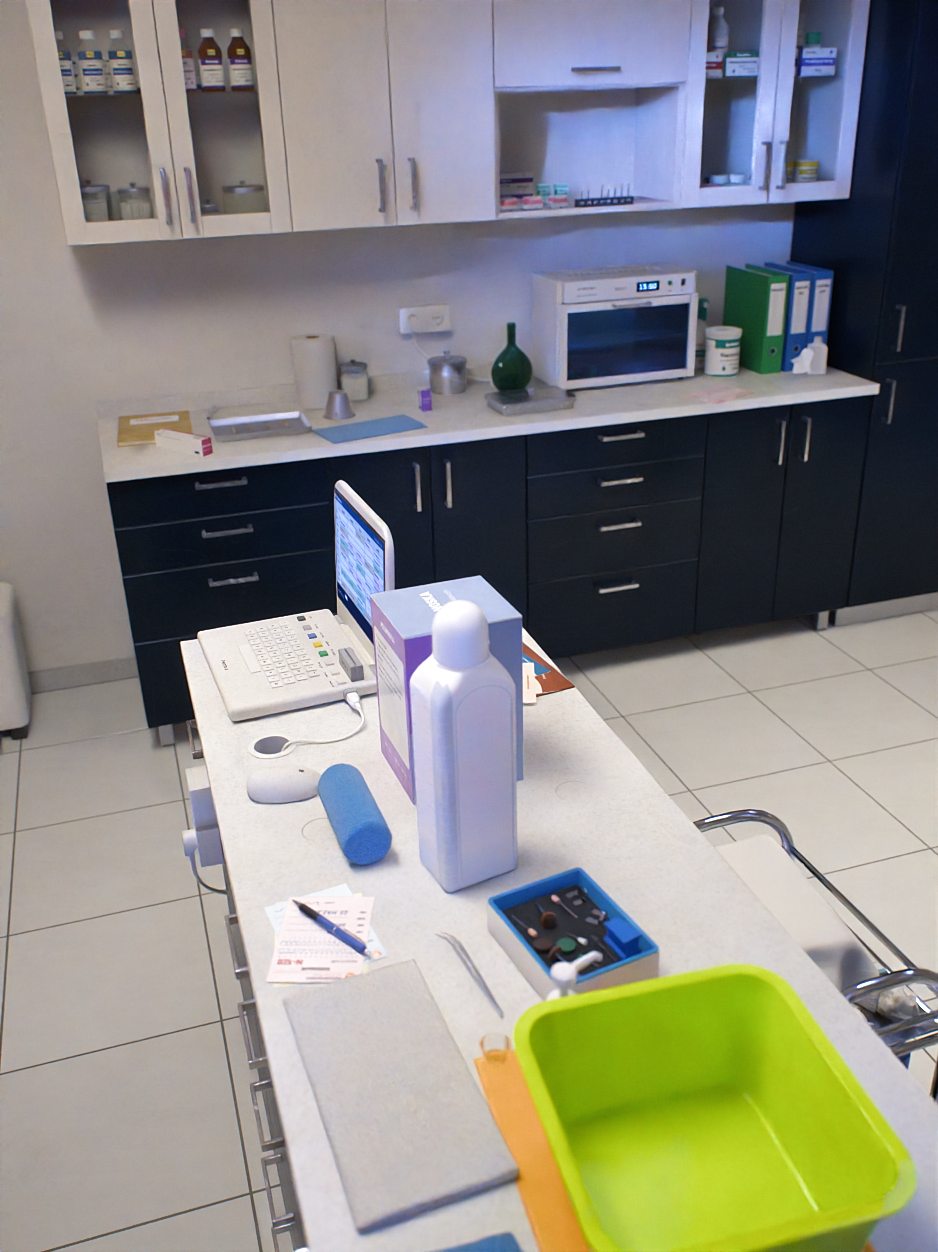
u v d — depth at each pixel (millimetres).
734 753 3382
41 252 3316
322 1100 1113
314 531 3310
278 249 3515
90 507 3652
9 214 3252
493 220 3683
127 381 3533
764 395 3586
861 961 1560
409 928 1348
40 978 2591
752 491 3724
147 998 2524
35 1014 2489
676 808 1557
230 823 1552
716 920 1347
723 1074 1114
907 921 2690
